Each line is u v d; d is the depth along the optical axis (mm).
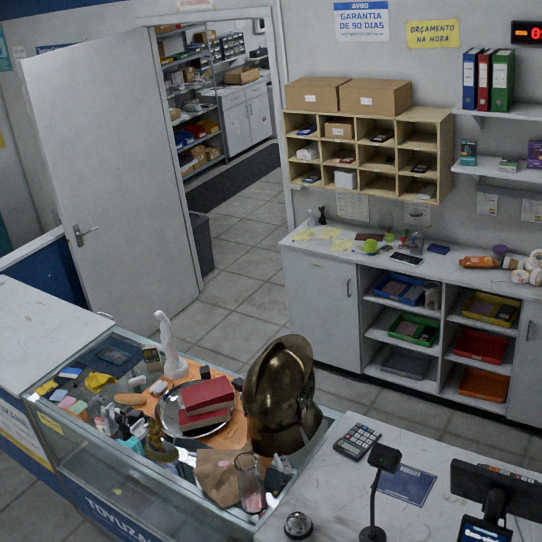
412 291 3027
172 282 4133
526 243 2712
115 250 3602
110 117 3380
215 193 6320
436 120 2468
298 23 2888
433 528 1442
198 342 3897
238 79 7147
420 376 3129
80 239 3336
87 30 3820
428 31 2522
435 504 1512
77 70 3106
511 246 2767
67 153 3155
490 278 2603
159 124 3750
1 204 5041
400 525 1467
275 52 3038
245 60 7730
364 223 3231
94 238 3436
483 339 2992
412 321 3222
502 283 2552
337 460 1709
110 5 3586
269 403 1661
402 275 3133
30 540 2523
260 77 7586
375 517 1502
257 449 1761
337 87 2713
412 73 2664
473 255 2808
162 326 2067
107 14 3639
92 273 3466
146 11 3435
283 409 1678
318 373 3472
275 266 4723
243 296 4364
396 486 1588
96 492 2224
